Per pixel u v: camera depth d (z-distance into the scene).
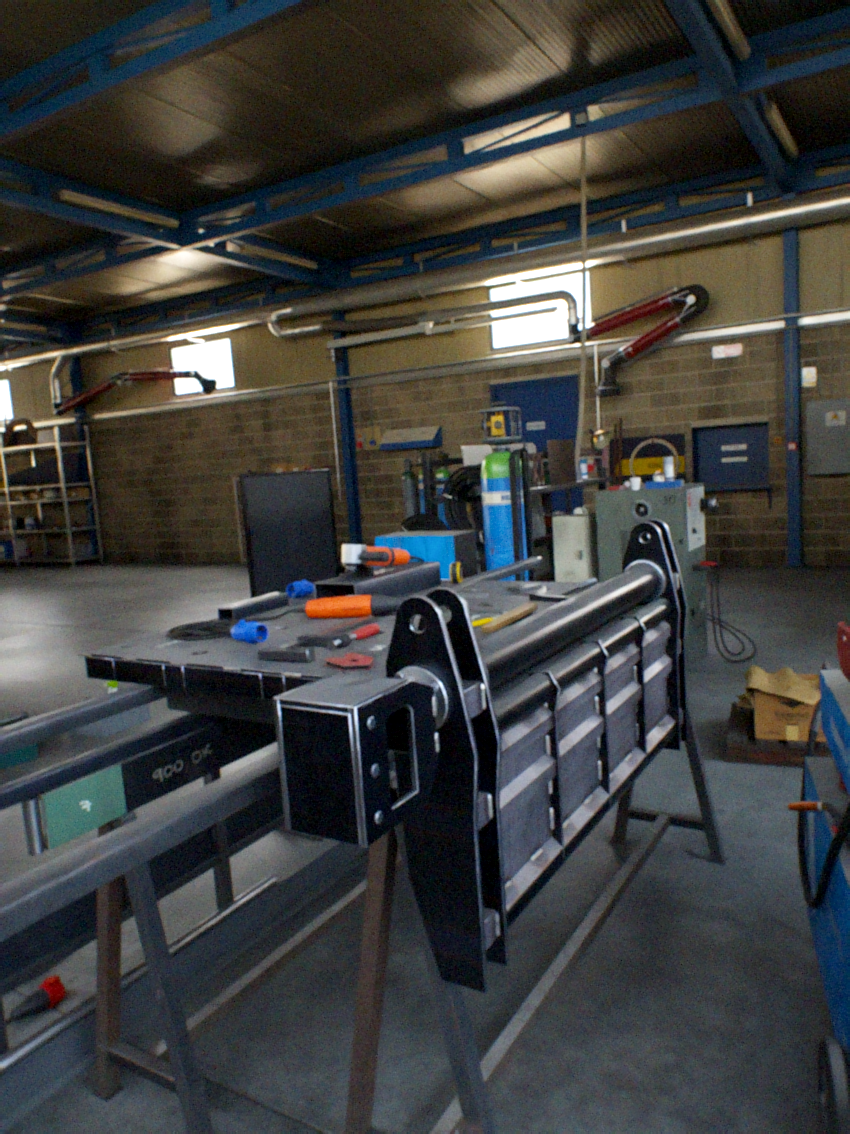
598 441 7.715
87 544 16.431
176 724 2.080
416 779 1.300
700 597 5.963
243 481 5.965
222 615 2.433
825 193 8.931
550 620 1.855
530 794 1.676
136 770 1.964
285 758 1.244
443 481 6.230
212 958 2.650
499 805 1.519
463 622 1.495
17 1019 2.409
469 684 1.479
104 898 1.992
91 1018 2.272
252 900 2.743
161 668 1.956
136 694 1.944
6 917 0.982
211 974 2.601
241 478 5.959
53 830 1.781
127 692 1.938
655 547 2.530
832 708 2.224
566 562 5.998
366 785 1.184
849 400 9.295
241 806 1.312
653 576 2.477
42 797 1.754
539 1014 2.133
